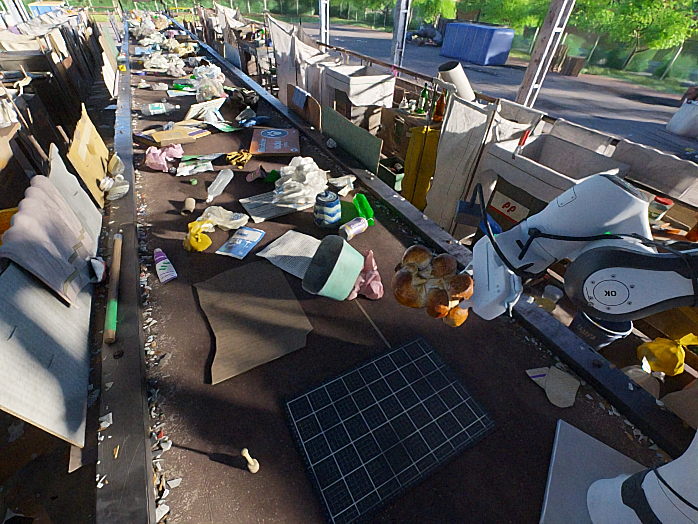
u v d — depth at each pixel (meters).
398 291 0.593
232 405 0.737
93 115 4.714
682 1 20.887
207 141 1.955
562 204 0.460
